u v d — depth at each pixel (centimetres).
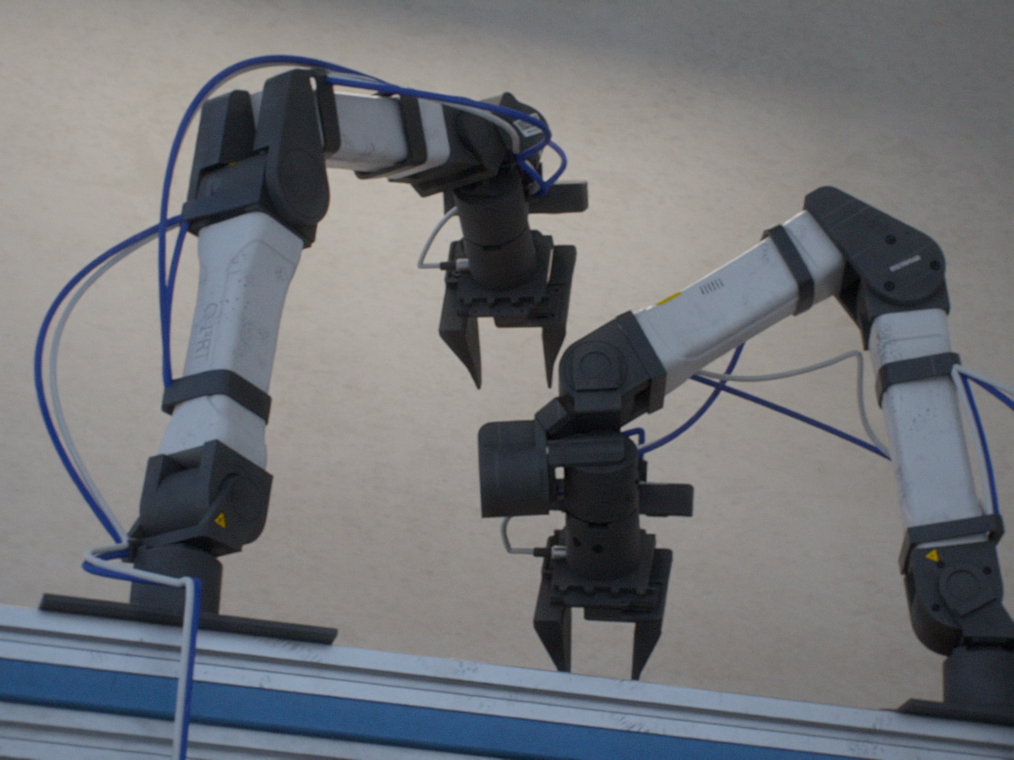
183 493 212.4
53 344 216.7
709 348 234.1
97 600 199.0
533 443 230.5
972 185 339.9
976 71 346.2
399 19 327.6
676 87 334.1
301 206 224.5
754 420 320.7
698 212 328.7
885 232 234.5
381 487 305.8
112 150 312.1
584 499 229.5
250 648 202.0
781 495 318.1
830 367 325.7
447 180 250.0
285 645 202.7
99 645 200.2
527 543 307.9
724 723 209.4
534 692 206.5
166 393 218.6
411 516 305.5
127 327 304.9
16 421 297.8
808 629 312.9
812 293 235.9
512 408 313.3
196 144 230.1
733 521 315.3
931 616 223.1
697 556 312.6
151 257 308.6
